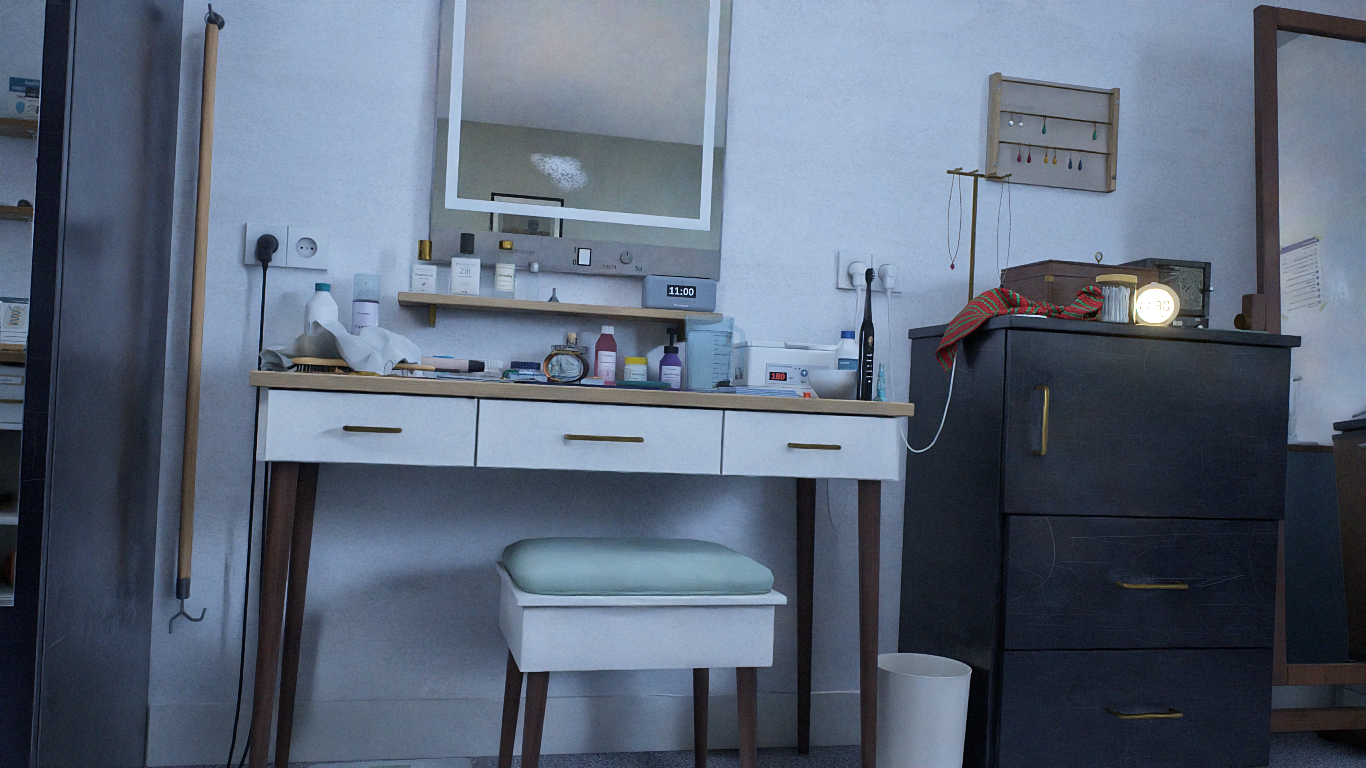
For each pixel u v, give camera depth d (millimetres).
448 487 2125
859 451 1845
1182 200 2519
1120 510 1992
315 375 1626
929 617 2194
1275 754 2388
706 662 1727
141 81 1748
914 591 2267
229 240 2031
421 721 2102
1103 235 2469
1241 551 2054
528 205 2124
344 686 2080
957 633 2076
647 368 2219
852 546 2325
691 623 1720
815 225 2305
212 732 2013
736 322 2264
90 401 1567
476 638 2138
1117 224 2478
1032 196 2427
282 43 2053
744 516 2268
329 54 2073
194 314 1975
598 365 2117
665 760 2157
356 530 2085
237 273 2034
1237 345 2052
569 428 1729
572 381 1860
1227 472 2047
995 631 1952
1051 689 1959
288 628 1982
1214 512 2040
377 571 2094
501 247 2072
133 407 1794
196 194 2017
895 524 2349
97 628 1655
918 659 2092
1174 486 2020
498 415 1702
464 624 2133
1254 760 2061
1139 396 2002
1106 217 2471
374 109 2092
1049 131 2422
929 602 2197
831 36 2314
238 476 2035
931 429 2226
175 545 2009
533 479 2165
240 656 2035
